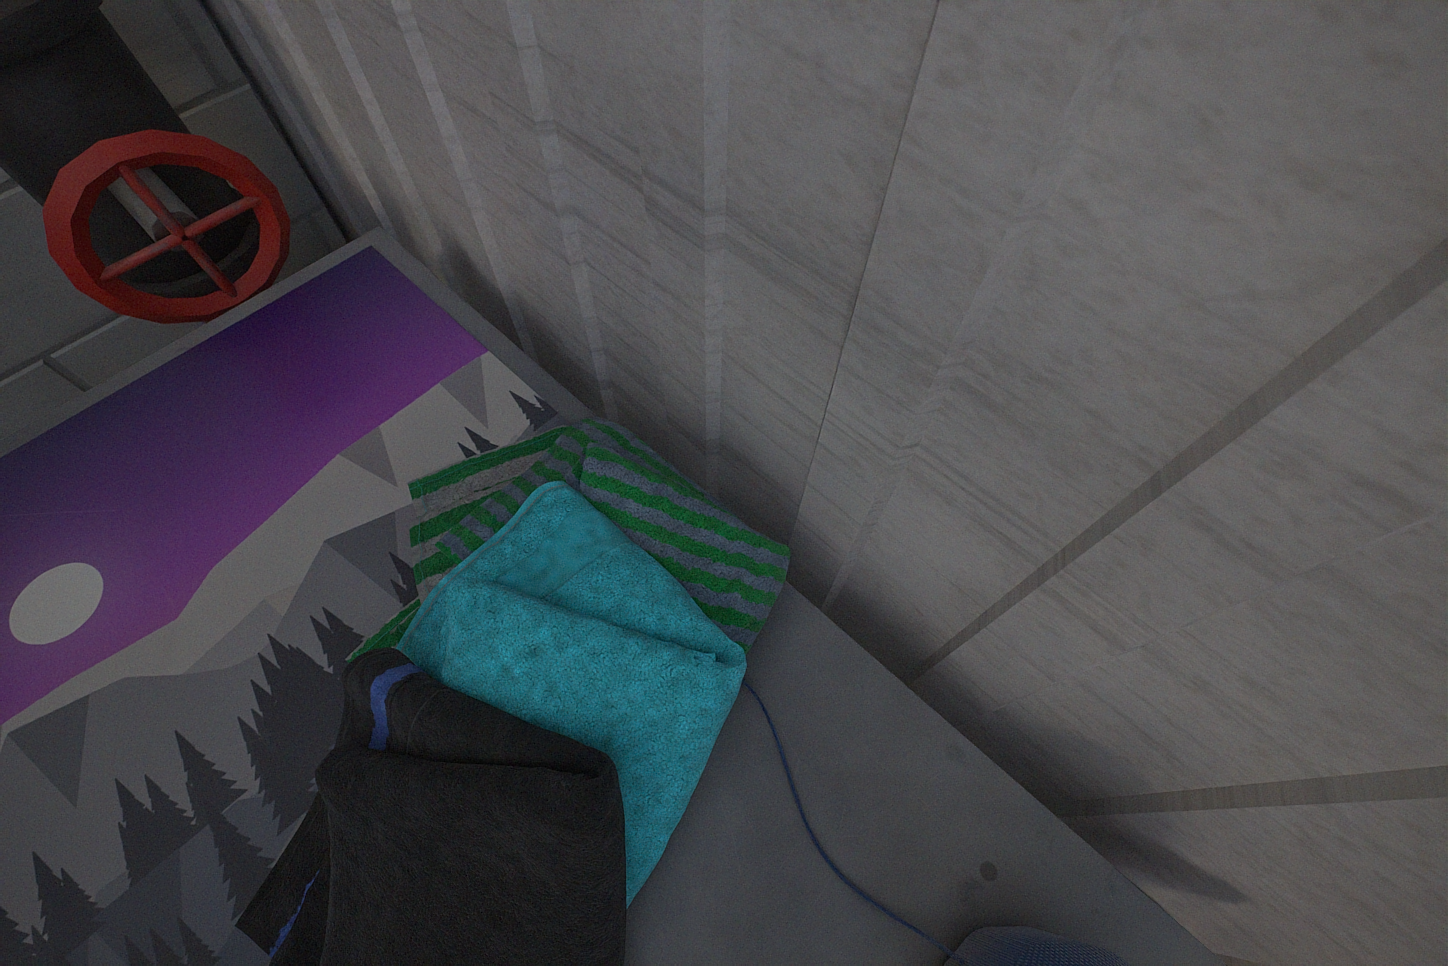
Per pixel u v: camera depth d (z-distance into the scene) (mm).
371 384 581
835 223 307
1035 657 409
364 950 349
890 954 380
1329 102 163
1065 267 240
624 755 371
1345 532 219
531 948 335
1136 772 431
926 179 246
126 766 431
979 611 441
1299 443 211
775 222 336
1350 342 186
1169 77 182
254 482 534
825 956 380
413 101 541
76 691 454
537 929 336
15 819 416
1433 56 146
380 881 353
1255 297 202
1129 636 332
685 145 332
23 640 472
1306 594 256
